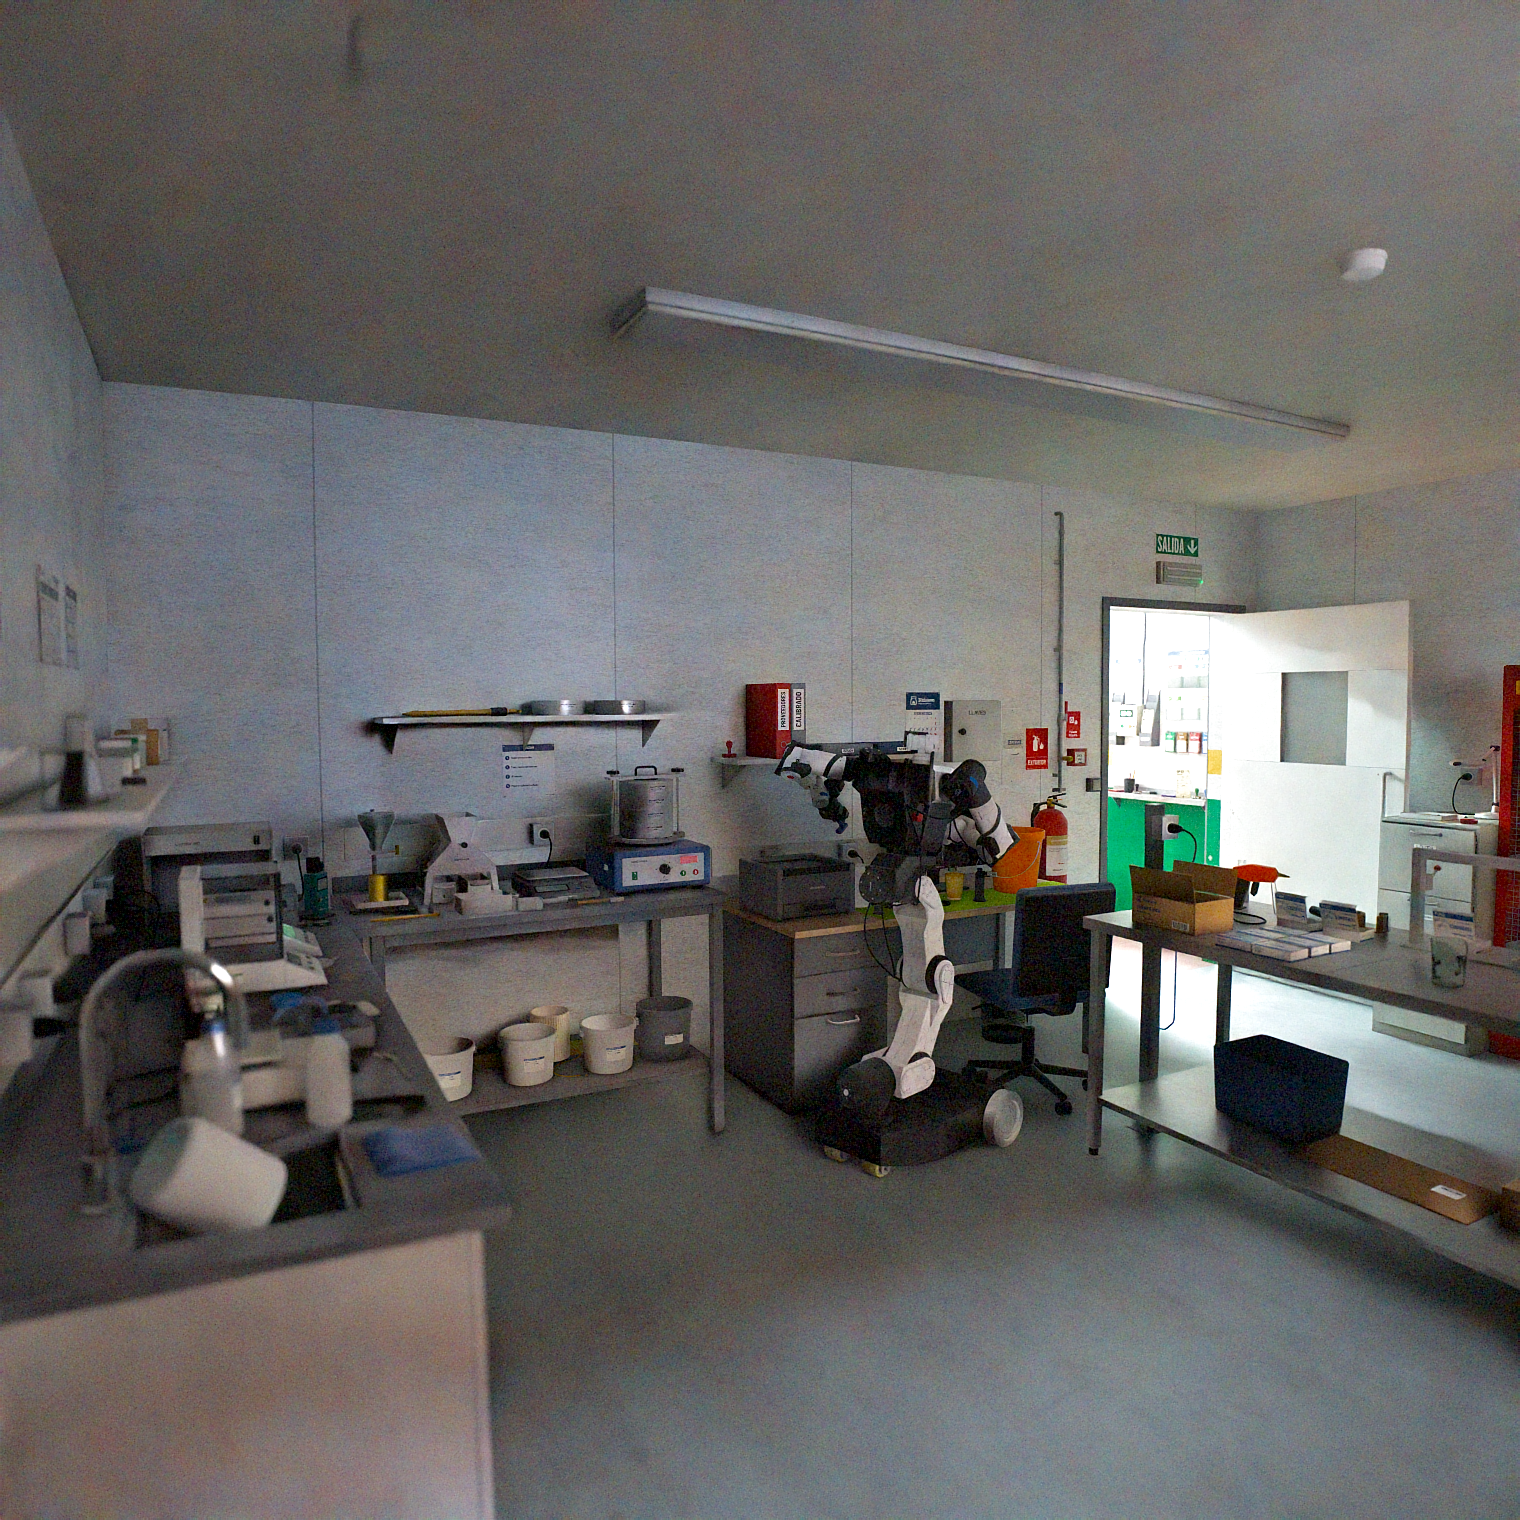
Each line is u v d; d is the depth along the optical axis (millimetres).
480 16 1612
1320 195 2197
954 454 4638
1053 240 2450
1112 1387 2363
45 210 2205
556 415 3966
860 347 3049
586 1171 3531
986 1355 2497
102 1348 1209
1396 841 4769
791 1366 2465
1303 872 5636
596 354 3268
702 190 2207
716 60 1742
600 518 4236
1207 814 6261
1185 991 5661
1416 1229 2619
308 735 3771
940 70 1771
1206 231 2388
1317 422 3999
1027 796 5342
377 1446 1364
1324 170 2089
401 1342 1374
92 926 2334
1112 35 1664
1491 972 2769
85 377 2990
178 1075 1929
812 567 4699
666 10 1607
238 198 2192
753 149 2038
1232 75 1767
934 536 4998
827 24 1645
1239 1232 3060
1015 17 1623
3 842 1600
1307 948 2974
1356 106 1850
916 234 2424
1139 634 6880
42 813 1606
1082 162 2082
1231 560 5970
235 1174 1483
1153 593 5690
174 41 1643
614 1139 3795
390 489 3859
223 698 3636
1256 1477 2058
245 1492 1289
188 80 1754
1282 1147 3143
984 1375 2420
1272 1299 2702
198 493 3565
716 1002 3835
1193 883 3251
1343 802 5414
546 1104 4131
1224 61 1727
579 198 2236
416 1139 1629
